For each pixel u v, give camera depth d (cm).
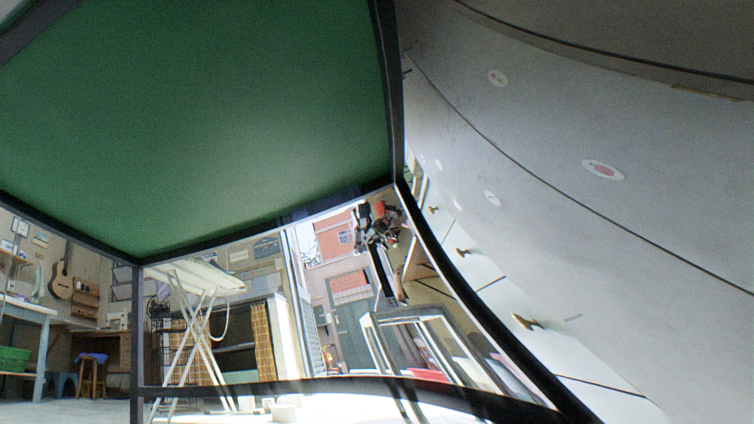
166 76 62.4
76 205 99.2
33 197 96.0
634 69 37.9
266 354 226.7
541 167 52.0
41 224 101.9
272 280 310.7
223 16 52.8
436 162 89.5
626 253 50.0
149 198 95.8
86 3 50.9
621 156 42.6
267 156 81.6
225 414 168.0
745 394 52.6
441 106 73.4
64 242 415.6
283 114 70.2
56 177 87.6
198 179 88.6
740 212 39.0
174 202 97.8
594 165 45.4
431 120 82.8
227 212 103.7
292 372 222.7
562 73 42.2
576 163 47.1
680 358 55.7
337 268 658.2
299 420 139.2
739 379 51.6
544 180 52.9
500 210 66.9
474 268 98.0
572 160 47.3
